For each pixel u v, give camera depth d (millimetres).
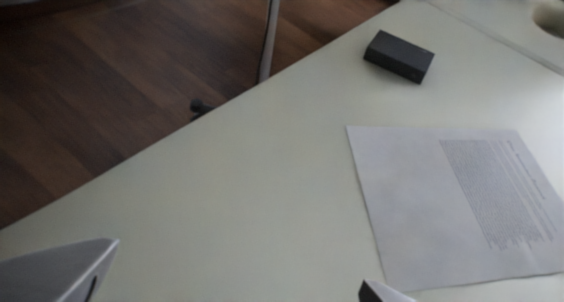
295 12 1947
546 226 483
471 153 544
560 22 1045
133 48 1482
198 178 414
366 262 393
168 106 1323
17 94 1213
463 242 437
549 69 785
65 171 1072
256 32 1747
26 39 1383
